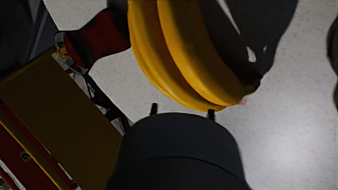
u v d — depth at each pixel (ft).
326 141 1.126
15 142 4.006
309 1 0.915
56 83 2.685
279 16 0.988
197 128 0.608
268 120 1.232
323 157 1.170
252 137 1.334
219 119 1.401
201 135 0.595
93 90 7.294
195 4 0.897
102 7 1.495
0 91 2.592
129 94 1.751
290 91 1.104
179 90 1.014
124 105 1.847
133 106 1.792
